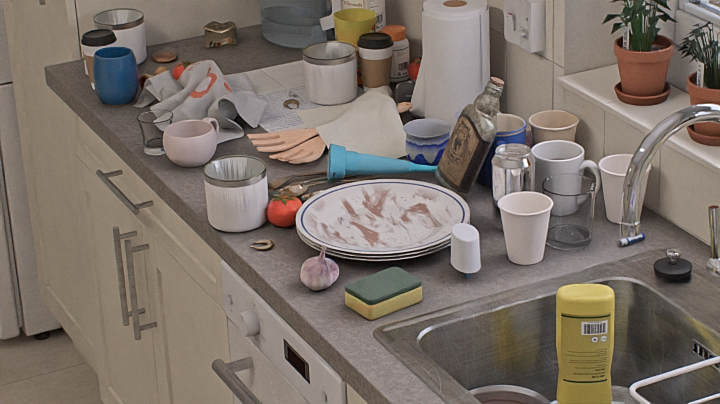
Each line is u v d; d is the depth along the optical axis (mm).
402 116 3169
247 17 3669
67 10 3487
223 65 3445
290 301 2545
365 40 3218
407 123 2960
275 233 2752
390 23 3476
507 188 2680
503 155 2682
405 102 3120
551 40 2940
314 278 2551
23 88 3969
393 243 2666
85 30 3517
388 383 2326
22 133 4042
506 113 3136
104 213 3481
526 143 2965
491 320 2498
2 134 4100
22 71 3948
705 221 2654
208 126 3022
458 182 2809
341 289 2573
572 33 2906
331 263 2567
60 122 3749
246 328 2751
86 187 3529
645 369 2578
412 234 2691
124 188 3294
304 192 2869
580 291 2430
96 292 3640
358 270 2626
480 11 2992
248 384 2885
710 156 2602
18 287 4276
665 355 2527
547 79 2980
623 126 2800
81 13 3501
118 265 3283
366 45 3218
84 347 3959
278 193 2865
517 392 2497
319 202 2772
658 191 2752
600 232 2710
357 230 2712
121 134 3145
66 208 3863
